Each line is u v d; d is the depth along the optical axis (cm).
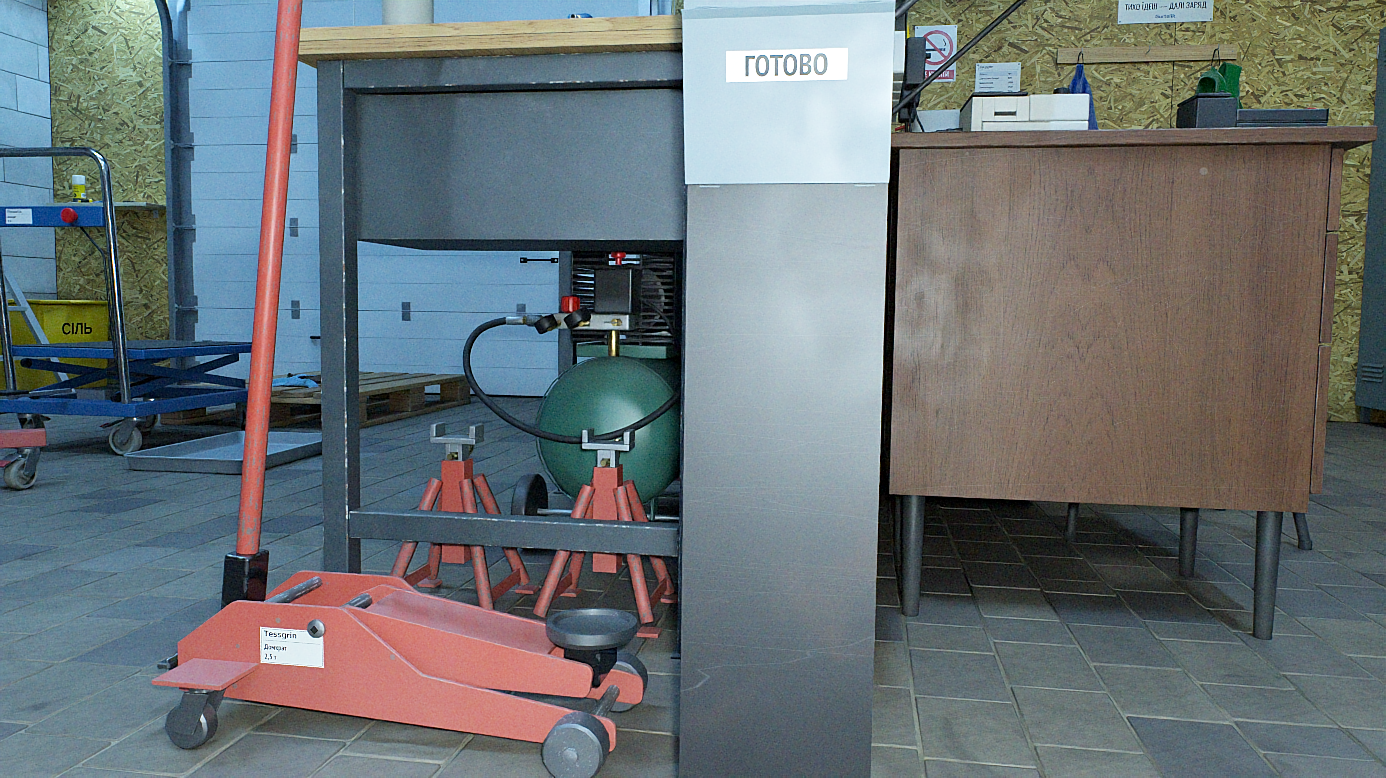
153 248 567.4
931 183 150.6
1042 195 148.0
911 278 152.1
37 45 561.9
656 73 132.6
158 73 558.8
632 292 182.1
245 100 544.5
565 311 187.1
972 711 120.6
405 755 106.5
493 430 387.8
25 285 558.2
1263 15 461.9
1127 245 146.5
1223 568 191.7
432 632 108.3
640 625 151.5
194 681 104.2
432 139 143.0
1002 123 148.5
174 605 158.1
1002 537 215.2
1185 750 110.6
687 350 79.3
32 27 558.1
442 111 142.5
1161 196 145.2
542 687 106.6
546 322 180.2
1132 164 145.6
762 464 78.9
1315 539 217.7
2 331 306.6
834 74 73.5
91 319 549.3
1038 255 148.7
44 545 196.2
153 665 132.4
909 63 164.8
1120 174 146.0
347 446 144.2
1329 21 457.4
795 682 79.8
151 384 322.3
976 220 149.9
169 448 302.6
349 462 144.9
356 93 144.4
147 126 562.4
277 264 112.9
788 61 73.9
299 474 281.6
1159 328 146.6
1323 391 143.7
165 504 236.9
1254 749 111.7
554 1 511.5
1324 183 141.5
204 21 545.1
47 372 521.7
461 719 106.2
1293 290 143.2
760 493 79.1
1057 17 477.1
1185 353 146.3
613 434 178.6
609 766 104.7
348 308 143.4
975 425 152.1
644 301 187.1
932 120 237.1
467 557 160.3
